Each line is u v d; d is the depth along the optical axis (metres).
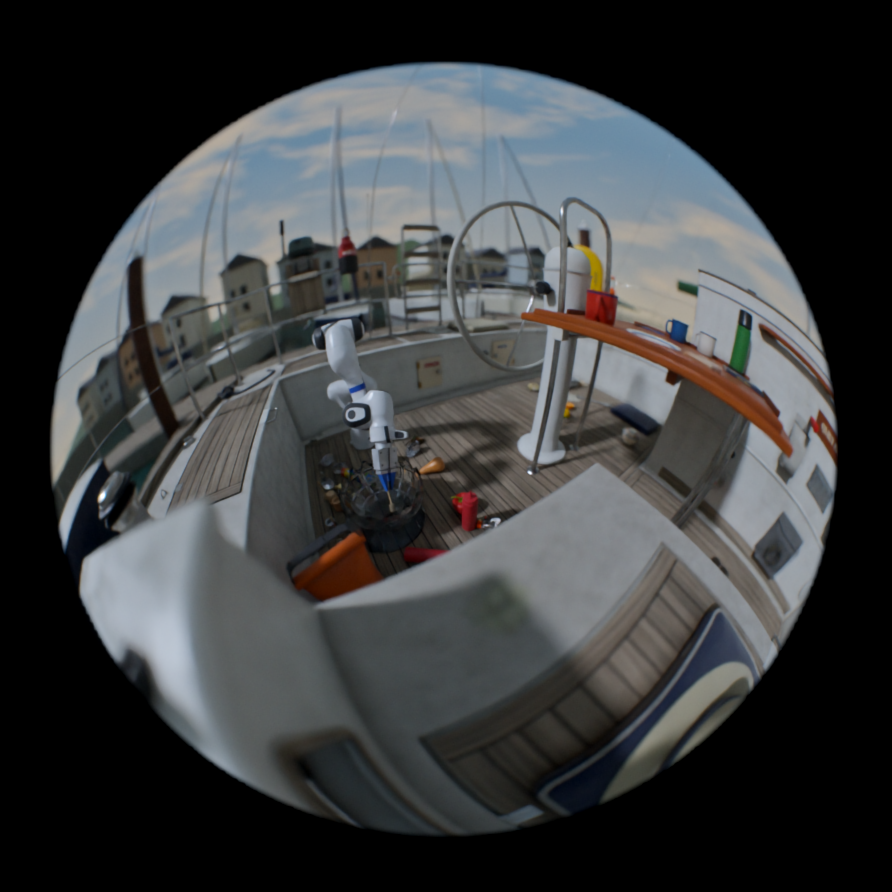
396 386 1.609
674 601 0.220
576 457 1.172
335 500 0.950
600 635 0.223
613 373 1.713
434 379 1.713
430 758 0.108
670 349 0.284
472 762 0.100
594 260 1.535
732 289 0.282
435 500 1.003
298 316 1.333
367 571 0.533
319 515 0.943
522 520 0.404
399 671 0.216
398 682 0.203
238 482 0.499
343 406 1.153
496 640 0.247
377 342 1.586
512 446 1.270
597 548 0.339
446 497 1.014
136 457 2.302
